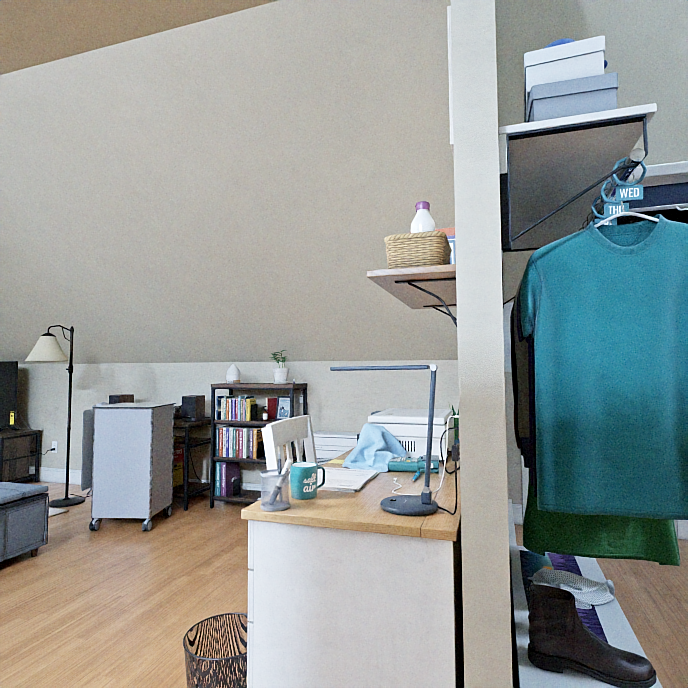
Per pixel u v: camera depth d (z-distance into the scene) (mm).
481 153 1091
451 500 1388
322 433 3813
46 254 3694
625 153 1233
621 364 1127
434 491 1478
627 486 1113
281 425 1971
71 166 3030
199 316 3887
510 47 2093
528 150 1213
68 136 2870
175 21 2259
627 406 1118
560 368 1180
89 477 3498
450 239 1775
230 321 3857
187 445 3850
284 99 2454
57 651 1915
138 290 3796
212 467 3898
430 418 1305
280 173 2774
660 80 2075
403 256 1269
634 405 1113
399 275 1233
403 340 3622
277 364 4134
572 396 1156
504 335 2465
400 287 1415
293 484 1408
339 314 3549
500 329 1055
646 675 1143
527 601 1575
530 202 1594
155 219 3218
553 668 1208
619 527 1548
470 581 1044
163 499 3573
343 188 2766
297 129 2558
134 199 3127
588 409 1144
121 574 2634
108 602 2317
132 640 1990
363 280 3256
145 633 2043
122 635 2028
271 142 2643
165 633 2042
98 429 3398
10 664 1831
